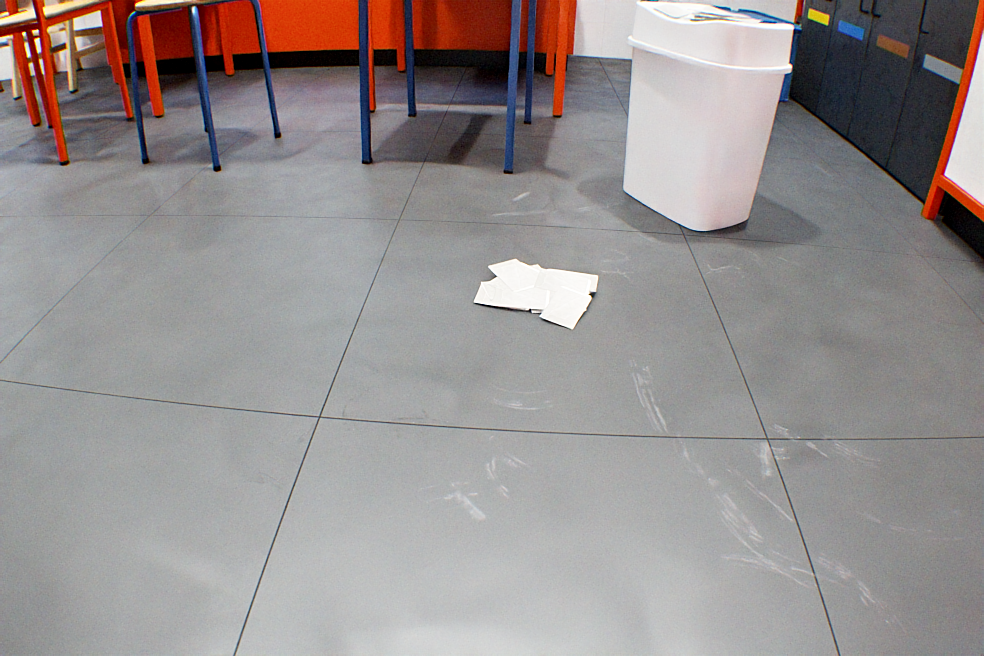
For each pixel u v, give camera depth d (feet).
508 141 4.922
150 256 3.843
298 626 1.840
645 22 3.976
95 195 4.735
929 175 4.917
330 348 3.079
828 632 1.802
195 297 3.439
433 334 3.199
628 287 3.624
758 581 1.997
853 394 2.837
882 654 1.705
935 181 4.598
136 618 1.791
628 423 2.682
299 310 3.352
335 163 5.221
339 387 2.837
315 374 2.908
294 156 5.381
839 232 4.400
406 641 1.823
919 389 2.861
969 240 4.352
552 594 1.982
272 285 3.561
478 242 4.042
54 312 3.274
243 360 2.976
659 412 2.741
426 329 3.233
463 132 5.954
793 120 7.056
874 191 5.209
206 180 4.937
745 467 2.457
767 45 3.559
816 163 5.732
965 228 4.405
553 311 3.351
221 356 2.995
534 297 3.447
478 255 3.898
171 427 2.563
